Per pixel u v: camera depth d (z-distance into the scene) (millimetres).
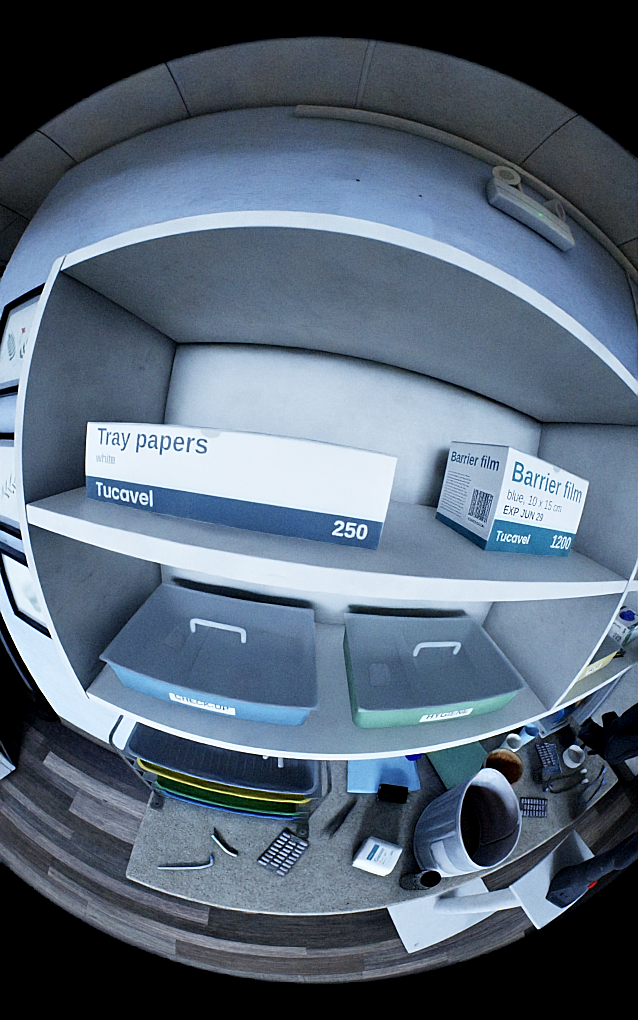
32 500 169
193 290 212
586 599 291
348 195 316
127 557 376
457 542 286
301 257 158
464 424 453
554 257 328
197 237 122
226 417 440
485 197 286
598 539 289
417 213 329
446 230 341
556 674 301
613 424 256
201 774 276
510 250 342
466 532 308
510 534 268
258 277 194
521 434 458
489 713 309
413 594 188
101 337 210
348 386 434
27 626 586
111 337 228
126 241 106
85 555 267
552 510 266
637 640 401
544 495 259
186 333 350
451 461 360
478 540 282
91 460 205
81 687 223
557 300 373
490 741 596
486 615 568
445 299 180
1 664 814
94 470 208
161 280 180
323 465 209
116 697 246
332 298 228
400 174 284
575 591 203
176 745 322
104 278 146
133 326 261
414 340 296
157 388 382
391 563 203
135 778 726
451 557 234
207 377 419
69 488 227
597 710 1011
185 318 289
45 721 716
